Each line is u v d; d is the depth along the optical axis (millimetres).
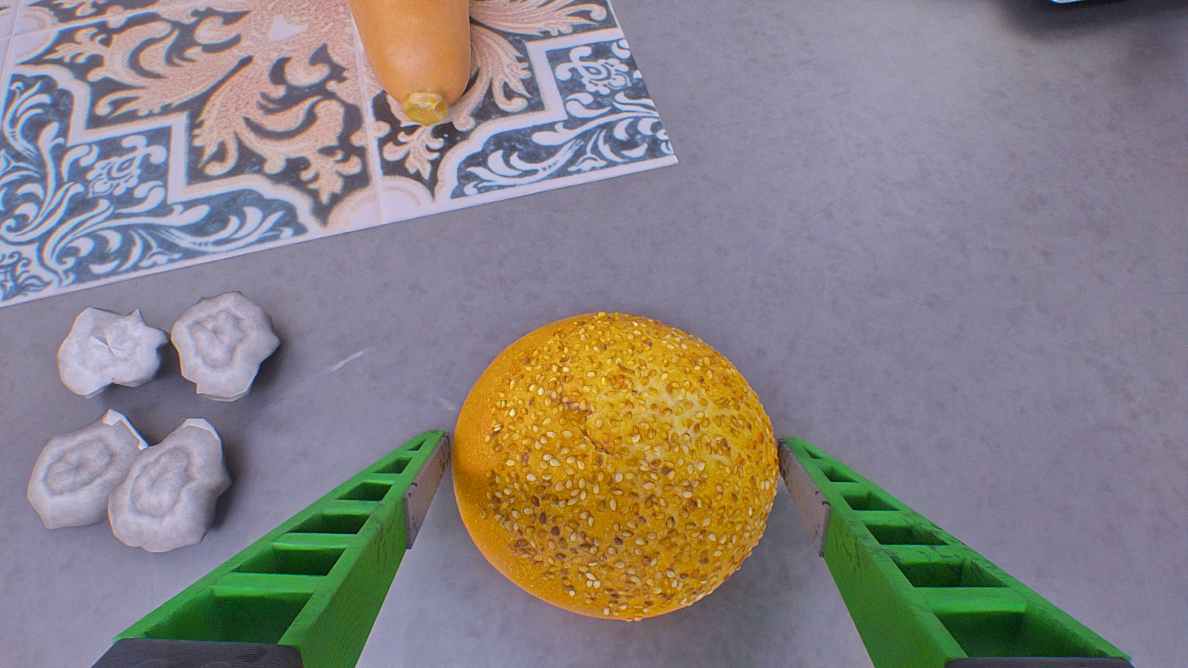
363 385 180
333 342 185
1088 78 238
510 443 139
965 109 229
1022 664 79
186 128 221
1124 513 165
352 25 244
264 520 163
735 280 196
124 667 76
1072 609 155
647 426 136
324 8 249
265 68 234
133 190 208
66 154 215
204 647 80
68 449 158
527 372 147
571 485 133
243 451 171
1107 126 227
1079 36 248
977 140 223
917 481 169
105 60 236
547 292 194
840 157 218
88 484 154
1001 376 183
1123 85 237
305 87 230
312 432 173
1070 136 224
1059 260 201
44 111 224
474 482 143
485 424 145
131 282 194
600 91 230
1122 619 154
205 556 159
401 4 198
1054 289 196
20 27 244
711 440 138
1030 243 203
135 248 198
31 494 154
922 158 219
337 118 223
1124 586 157
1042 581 158
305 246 200
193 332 172
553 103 227
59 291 191
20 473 167
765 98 230
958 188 213
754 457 142
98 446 161
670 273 197
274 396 178
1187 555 161
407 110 205
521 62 236
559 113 225
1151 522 164
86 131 220
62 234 200
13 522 162
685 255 200
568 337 153
